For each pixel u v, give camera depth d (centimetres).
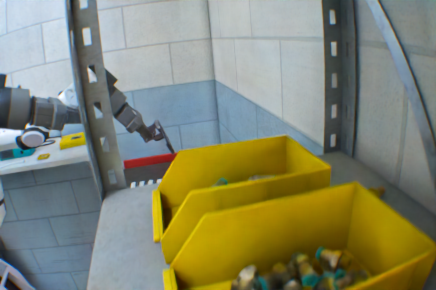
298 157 34.7
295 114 68.1
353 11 39.8
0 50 119.9
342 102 47.9
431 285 20.3
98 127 40.9
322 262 24.5
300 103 64.7
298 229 24.9
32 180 144.4
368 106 42.3
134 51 137.0
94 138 41.3
